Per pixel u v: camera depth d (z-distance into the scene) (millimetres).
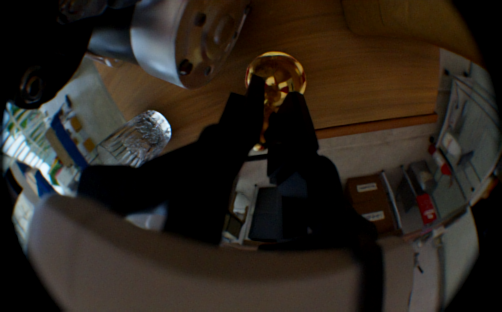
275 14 90
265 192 1499
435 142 660
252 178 1496
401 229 601
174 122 198
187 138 215
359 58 96
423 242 546
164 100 174
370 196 982
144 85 161
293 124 57
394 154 908
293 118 58
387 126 128
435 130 603
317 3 74
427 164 832
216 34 68
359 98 122
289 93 70
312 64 115
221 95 157
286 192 57
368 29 55
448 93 363
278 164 61
